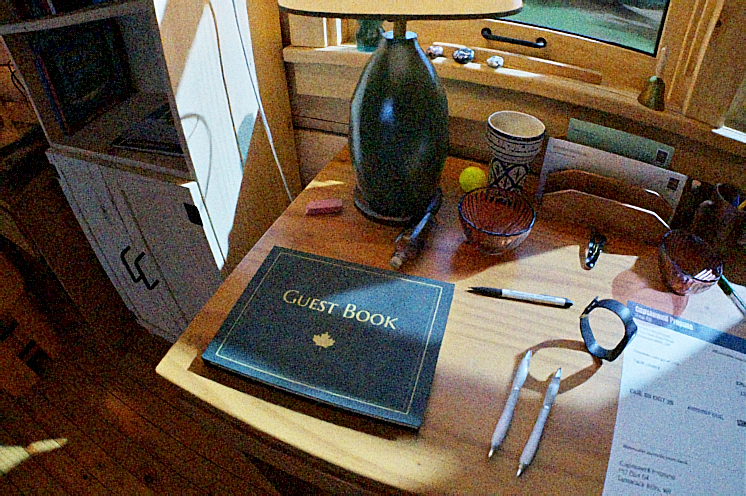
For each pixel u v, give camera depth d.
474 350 0.456
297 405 0.408
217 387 0.420
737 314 0.466
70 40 0.730
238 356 0.429
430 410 0.404
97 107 0.873
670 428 0.360
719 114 0.508
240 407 0.404
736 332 0.443
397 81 0.486
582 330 0.446
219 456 1.042
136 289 1.081
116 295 1.199
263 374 0.413
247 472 1.013
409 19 0.343
